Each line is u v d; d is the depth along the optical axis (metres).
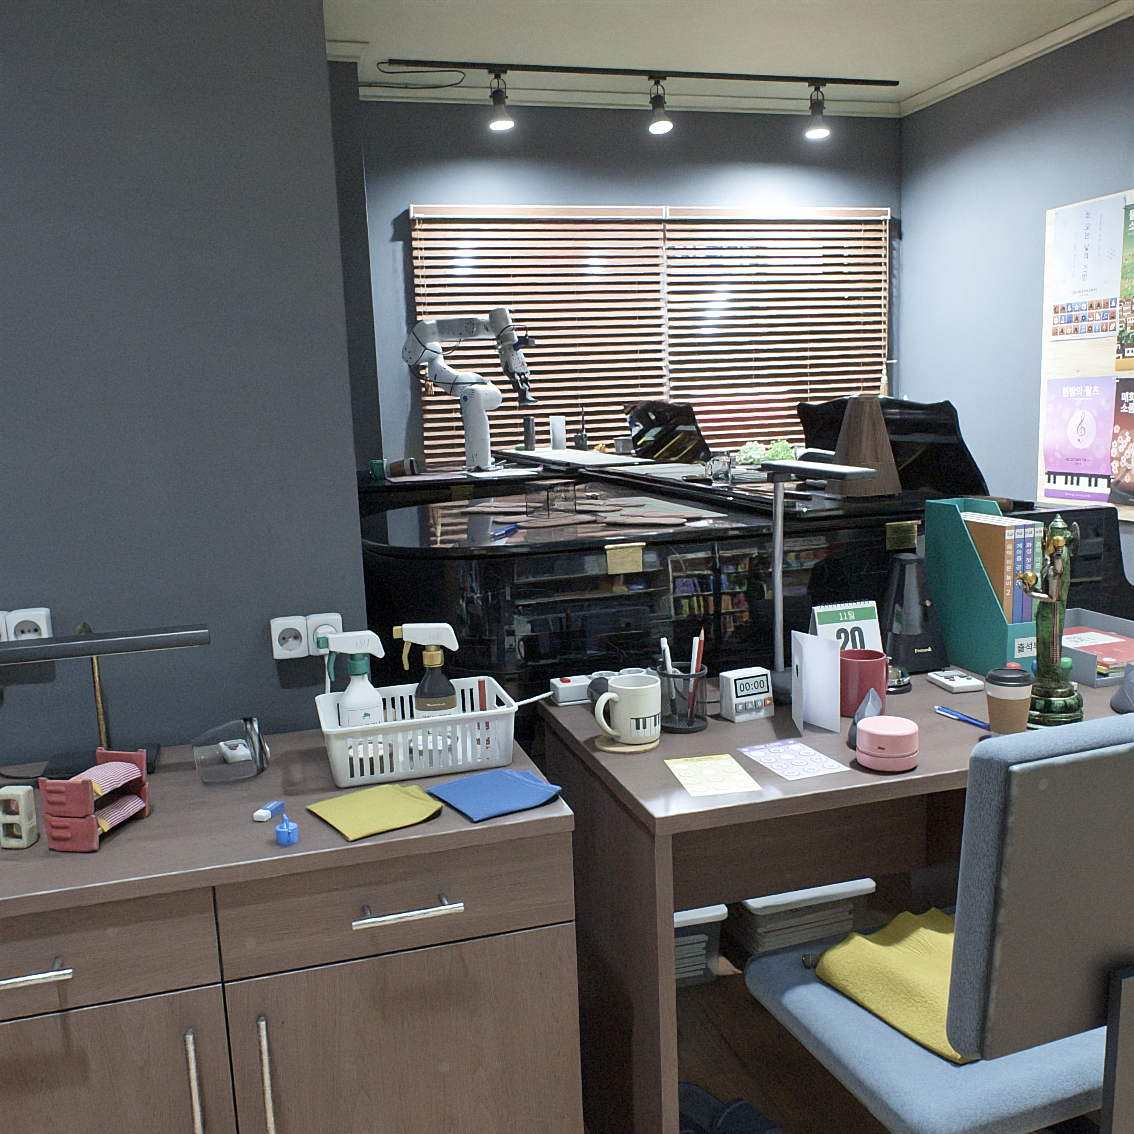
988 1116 1.221
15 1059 1.252
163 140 1.613
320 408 1.733
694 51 5.016
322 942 1.334
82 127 1.581
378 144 5.397
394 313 5.539
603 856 1.667
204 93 1.619
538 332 5.711
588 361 5.820
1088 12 4.701
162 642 1.471
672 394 6.075
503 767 1.570
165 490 1.687
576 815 1.800
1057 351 5.094
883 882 2.791
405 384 5.607
